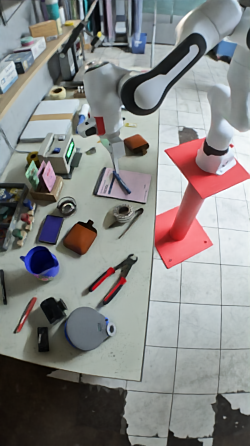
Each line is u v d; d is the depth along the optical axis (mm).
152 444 1133
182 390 1296
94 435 1172
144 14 3192
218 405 1234
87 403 1276
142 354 645
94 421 1219
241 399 1233
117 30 3365
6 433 1146
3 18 678
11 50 819
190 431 1161
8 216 842
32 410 1237
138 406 1259
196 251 1729
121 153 600
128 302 720
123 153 602
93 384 1331
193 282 1634
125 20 3186
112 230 836
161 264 1704
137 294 731
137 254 793
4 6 664
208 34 400
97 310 710
